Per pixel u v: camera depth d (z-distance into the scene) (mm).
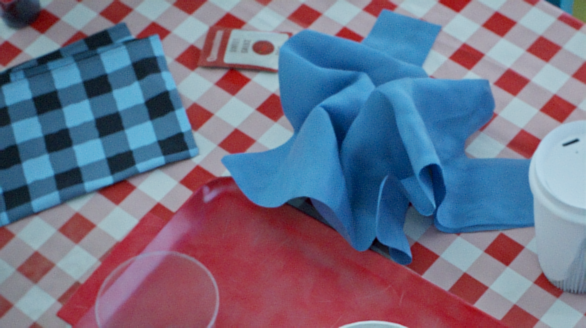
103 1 1364
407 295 1171
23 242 1224
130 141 1269
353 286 1182
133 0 1363
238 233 1213
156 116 1282
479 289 1182
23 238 1226
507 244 1204
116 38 1334
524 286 1182
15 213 1231
